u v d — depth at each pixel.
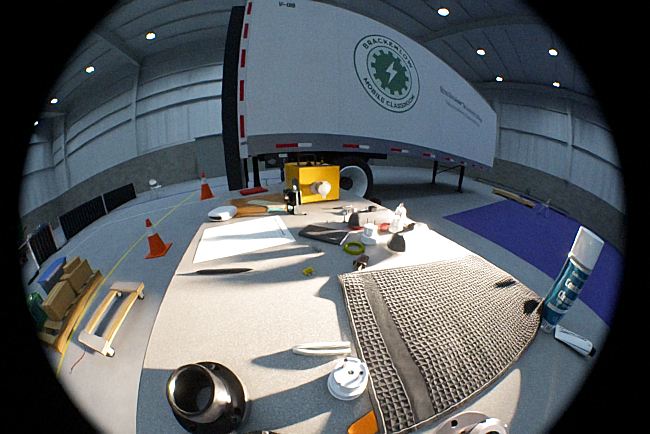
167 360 0.134
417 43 1.807
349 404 0.124
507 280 0.245
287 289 0.297
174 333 0.178
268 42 1.284
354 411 0.115
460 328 0.188
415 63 2.004
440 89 2.409
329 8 1.195
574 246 0.077
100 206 3.179
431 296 0.260
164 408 0.071
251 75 1.437
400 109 2.314
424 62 2.037
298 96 1.757
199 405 0.097
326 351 0.183
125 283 0.865
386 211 0.534
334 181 0.770
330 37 1.471
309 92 1.778
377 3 3.616
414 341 0.187
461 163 3.526
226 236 0.480
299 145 2.029
